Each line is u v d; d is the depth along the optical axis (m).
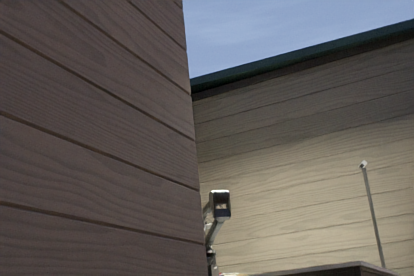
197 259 1.525
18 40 1.043
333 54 3.931
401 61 3.703
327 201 3.683
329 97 3.878
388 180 3.532
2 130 0.946
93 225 1.122
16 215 0.929
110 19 1.390
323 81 3.932
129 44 1.453
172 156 1.533
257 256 3.810
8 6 1.037
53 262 0.986
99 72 1.282
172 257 1.396
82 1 1.286
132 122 1.370
